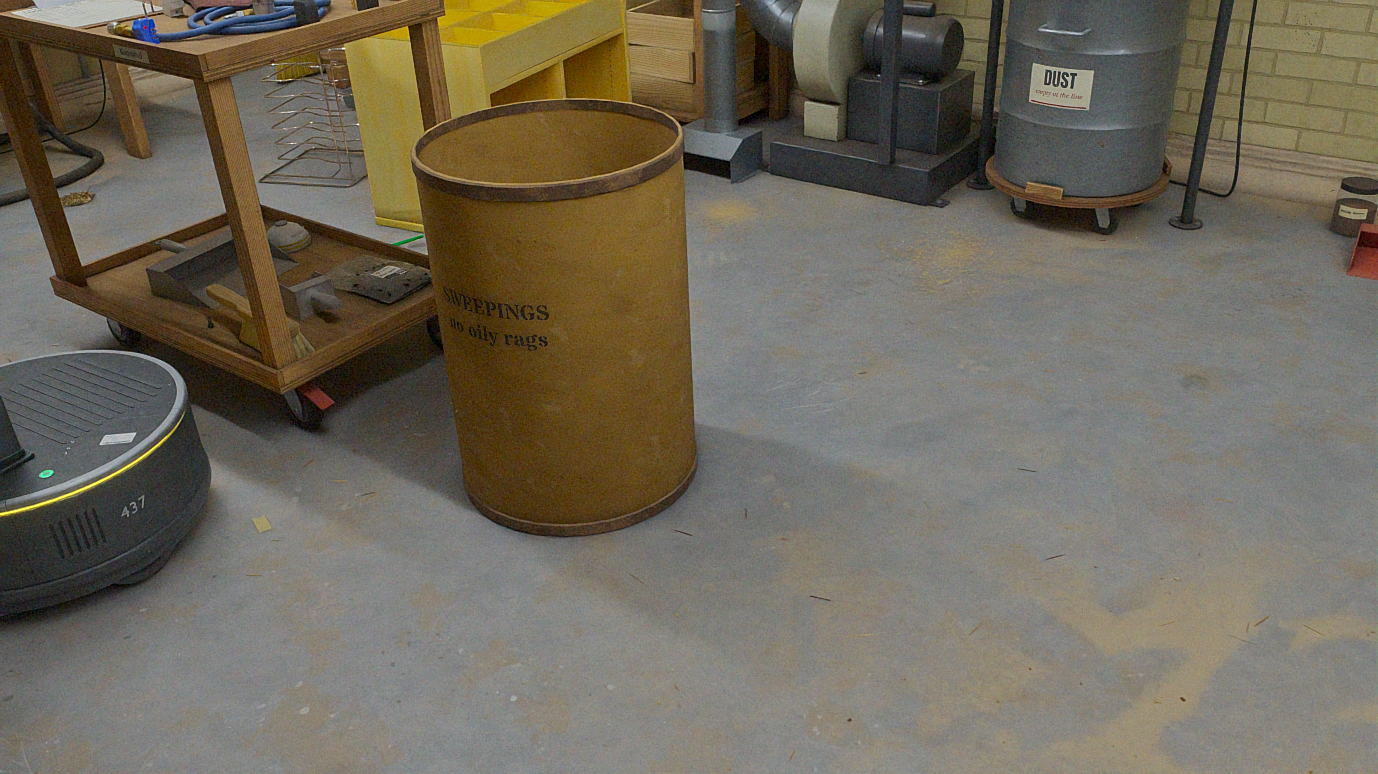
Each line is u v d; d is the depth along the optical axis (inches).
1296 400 93.58
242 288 105.58
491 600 76.10
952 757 63.27
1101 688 67.26
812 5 133.23
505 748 65.07
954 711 66.15
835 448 90.13
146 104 182.38
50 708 69.14
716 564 78.41
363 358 106.03
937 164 132.26
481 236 71.25
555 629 73.43
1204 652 69.44
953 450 89.25
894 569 77.24
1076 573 76.15
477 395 78.28
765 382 99.40
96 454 75.05
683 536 81.22
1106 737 64.07
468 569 78.98
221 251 111.22
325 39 84.59
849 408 95.18
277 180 149.08
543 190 68.88
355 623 74.66
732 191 139.32
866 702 67.01
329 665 71.40
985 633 71.60
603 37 137.22
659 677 69.41
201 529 84.15
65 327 114.06
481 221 70.71
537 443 78.05
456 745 65.41
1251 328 104.41
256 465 91.22
